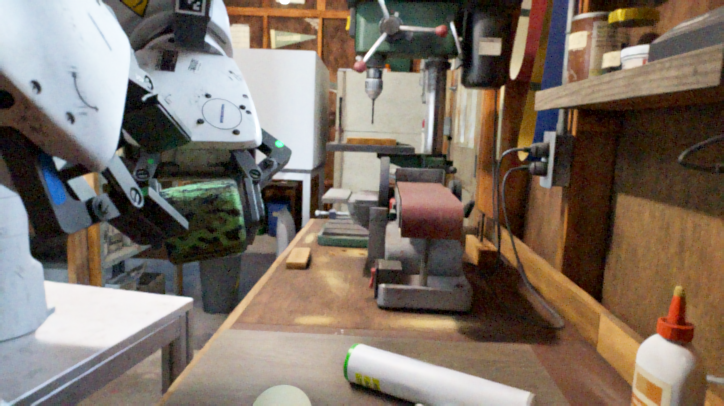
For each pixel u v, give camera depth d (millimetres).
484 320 938
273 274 1177
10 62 187
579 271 1062
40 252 2540
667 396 500
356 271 1230
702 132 753
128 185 252
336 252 1413
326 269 1237
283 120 3509
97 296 903
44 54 203
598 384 709
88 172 241
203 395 636
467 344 823
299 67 3459
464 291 953
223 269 3166
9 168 207
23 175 207
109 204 242
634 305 928
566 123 1034
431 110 1507
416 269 1037
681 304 508
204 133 383
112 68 251
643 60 704
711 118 734
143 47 427
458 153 2572
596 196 1040
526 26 1283
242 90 422
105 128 233
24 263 743
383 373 637
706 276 729
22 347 690
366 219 1160
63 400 631
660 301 844
